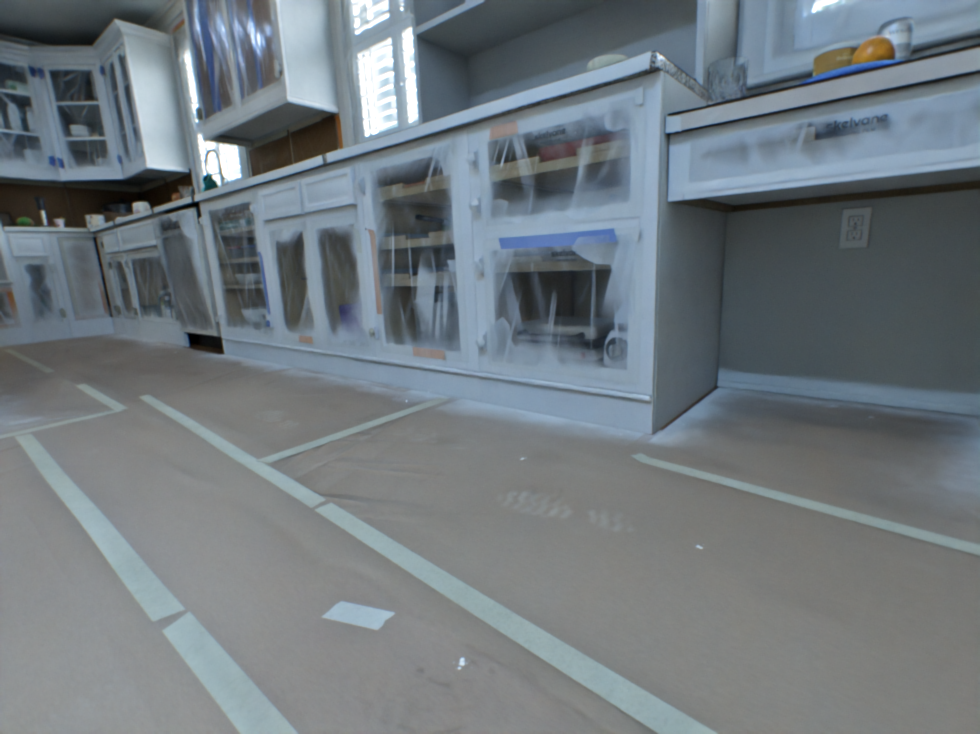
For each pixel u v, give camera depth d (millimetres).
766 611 648
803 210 1487
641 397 1299
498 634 631
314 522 934
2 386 2324
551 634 626
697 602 671
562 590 708
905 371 1408
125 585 765
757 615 642
